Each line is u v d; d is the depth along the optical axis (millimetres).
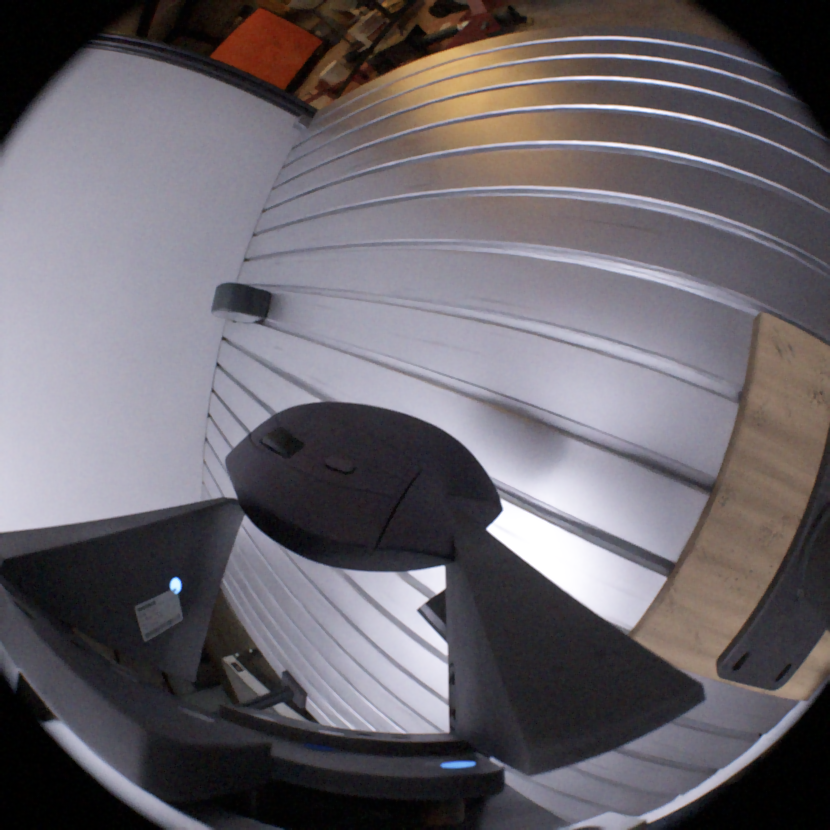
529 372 199
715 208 114
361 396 291
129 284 376
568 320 184
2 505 197
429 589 245
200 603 74
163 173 333
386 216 290
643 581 141
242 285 387
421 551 71
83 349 338
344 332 312
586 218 174
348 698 293
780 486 85
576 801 102
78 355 332
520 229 205
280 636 390
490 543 70
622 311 163
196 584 75
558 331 200
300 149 463
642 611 137
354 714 286
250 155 441
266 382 411
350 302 311
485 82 221
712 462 125
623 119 144
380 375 278
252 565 437
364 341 294
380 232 293
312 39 2625
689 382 138
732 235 110
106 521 52
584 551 168
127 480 462
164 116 266
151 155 295
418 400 252
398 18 815
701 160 112
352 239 320
